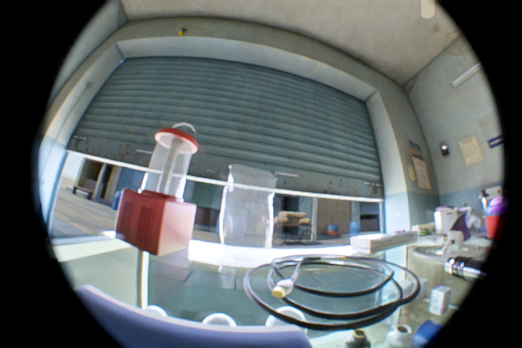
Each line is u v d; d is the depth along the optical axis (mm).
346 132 1274
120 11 701
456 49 682
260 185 932
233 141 990
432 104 1162
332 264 208
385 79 1495
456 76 784
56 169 500
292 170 1016
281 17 1132
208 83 1101
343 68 1230
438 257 136
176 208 200
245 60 1212
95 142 710
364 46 1262
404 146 1082
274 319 153
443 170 1035
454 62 760
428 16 515
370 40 1168
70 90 512
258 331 54
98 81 765
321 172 1069
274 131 1092
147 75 1001
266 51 1112
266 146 1032
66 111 522
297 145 1101
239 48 1087
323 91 1405
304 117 1212
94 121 745
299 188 985
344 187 1073
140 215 160
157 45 945
